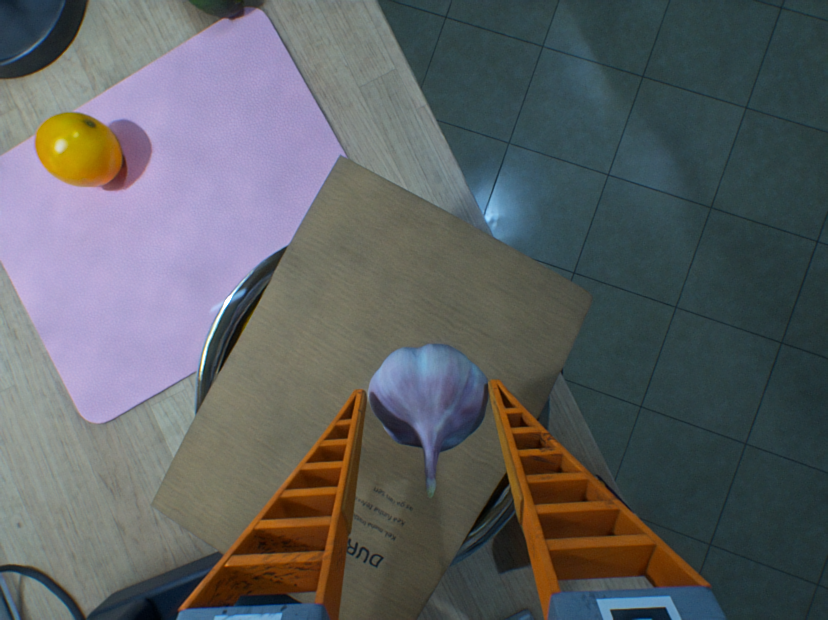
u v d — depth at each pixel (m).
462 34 1.297
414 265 0.278
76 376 0.408
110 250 0.408
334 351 0.280
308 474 0.147
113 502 0.406
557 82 1.276
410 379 0.175
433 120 0.393
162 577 0.381
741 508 1.220
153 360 0.403
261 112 0.401
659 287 1.246
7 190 0.416
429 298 0.276
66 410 0.411
